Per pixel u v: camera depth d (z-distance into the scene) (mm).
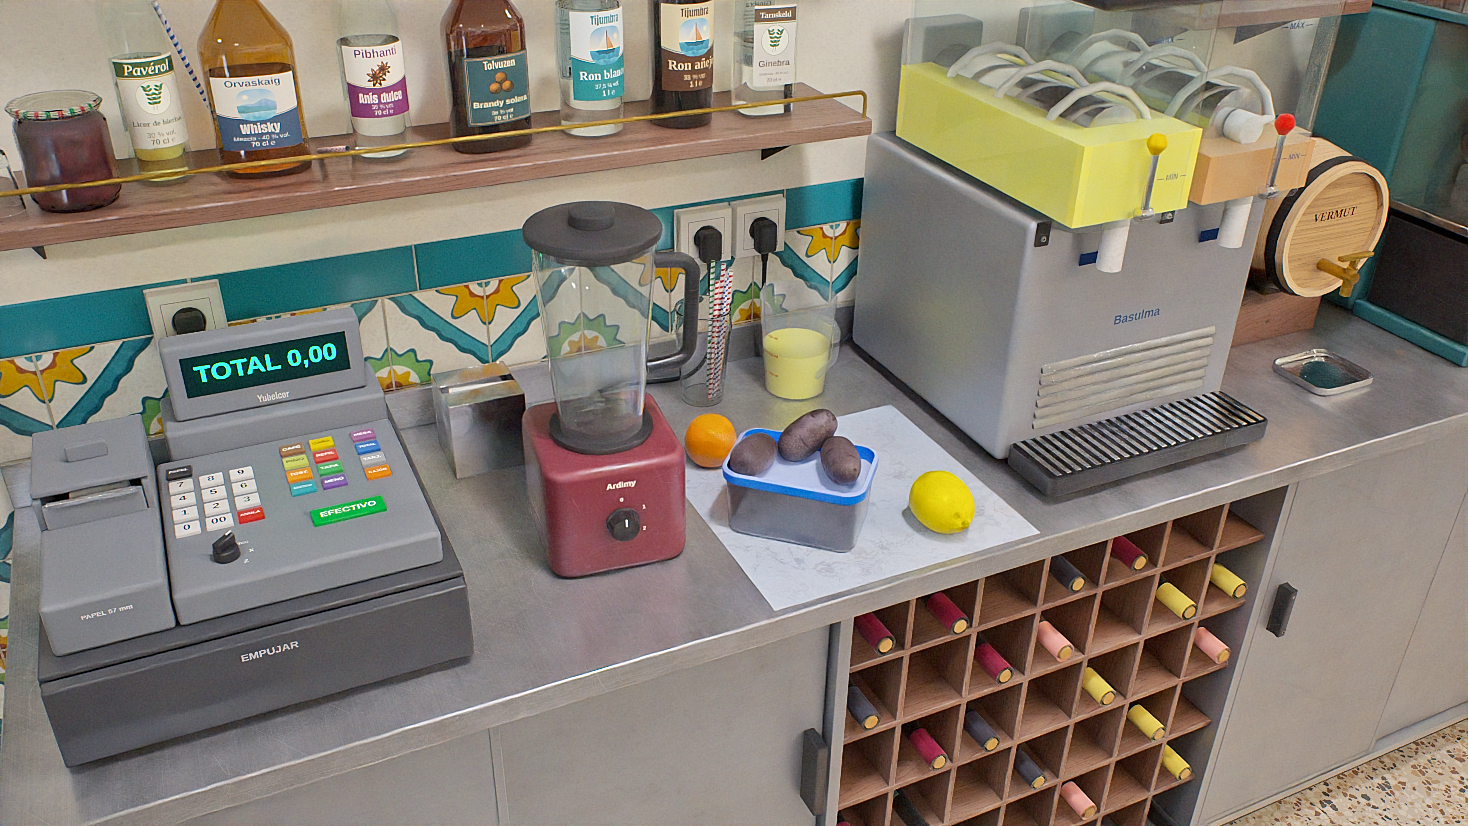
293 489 1328
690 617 1394
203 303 1530
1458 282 1944
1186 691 2051
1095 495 1624
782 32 1555
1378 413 1827
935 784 1808
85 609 1141
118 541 1215
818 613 1421
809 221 1892
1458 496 1992
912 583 1468
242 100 1328
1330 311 2137
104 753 1173
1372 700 2198
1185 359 1721
